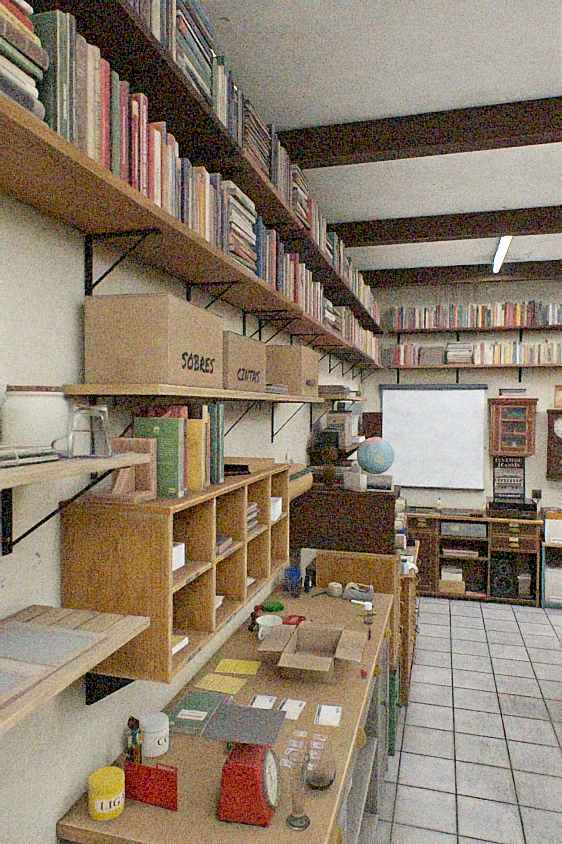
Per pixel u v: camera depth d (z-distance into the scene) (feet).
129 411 5.369
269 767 4.613
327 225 13.816
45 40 3.261
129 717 5.442
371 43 6.968
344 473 10.903
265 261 7.183
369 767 7.638
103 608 4.327
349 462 13.081
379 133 8.779
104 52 4.260
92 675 4.738
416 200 12.224
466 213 12.972
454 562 20.046
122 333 4.448
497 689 12.727
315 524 10.664
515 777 9.693
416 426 20.218
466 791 9.330
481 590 18.942
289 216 7.891
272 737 4.412
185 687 6.544
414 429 20.236
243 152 6.013
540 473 19.277
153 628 4.219
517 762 10.104
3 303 3.818
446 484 19.989
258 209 7.620
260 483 6.600
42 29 3.265
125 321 4.440
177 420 4.507
